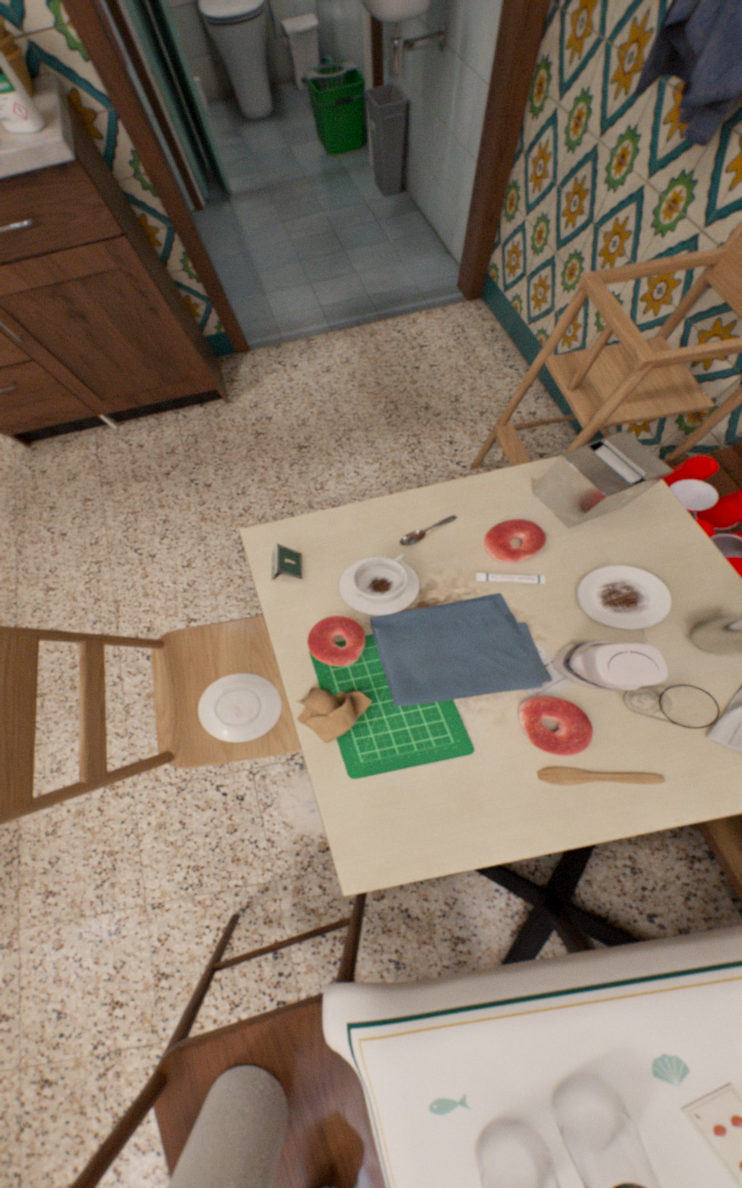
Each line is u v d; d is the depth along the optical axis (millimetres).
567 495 540
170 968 1040
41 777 1244
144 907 1094
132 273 1137
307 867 1089
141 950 1060
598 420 801
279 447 1605
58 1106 967
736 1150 357
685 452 970
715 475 897
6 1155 945
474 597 561
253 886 1086
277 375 1745
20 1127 961
